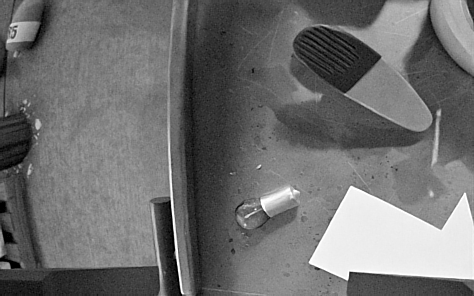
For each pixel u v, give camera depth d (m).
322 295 0.308
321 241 0.284
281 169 0.265
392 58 0.214
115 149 1.216
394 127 0.237
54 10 0.933
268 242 0.294
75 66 1.066
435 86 0.218
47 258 1.523
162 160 1.212
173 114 0.239
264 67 0.231
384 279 0.123
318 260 0.292
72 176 1.296
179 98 0.233
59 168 1.288
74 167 1.276
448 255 0.271
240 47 0.225
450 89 0.216
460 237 0.263
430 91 0.220
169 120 0.242
